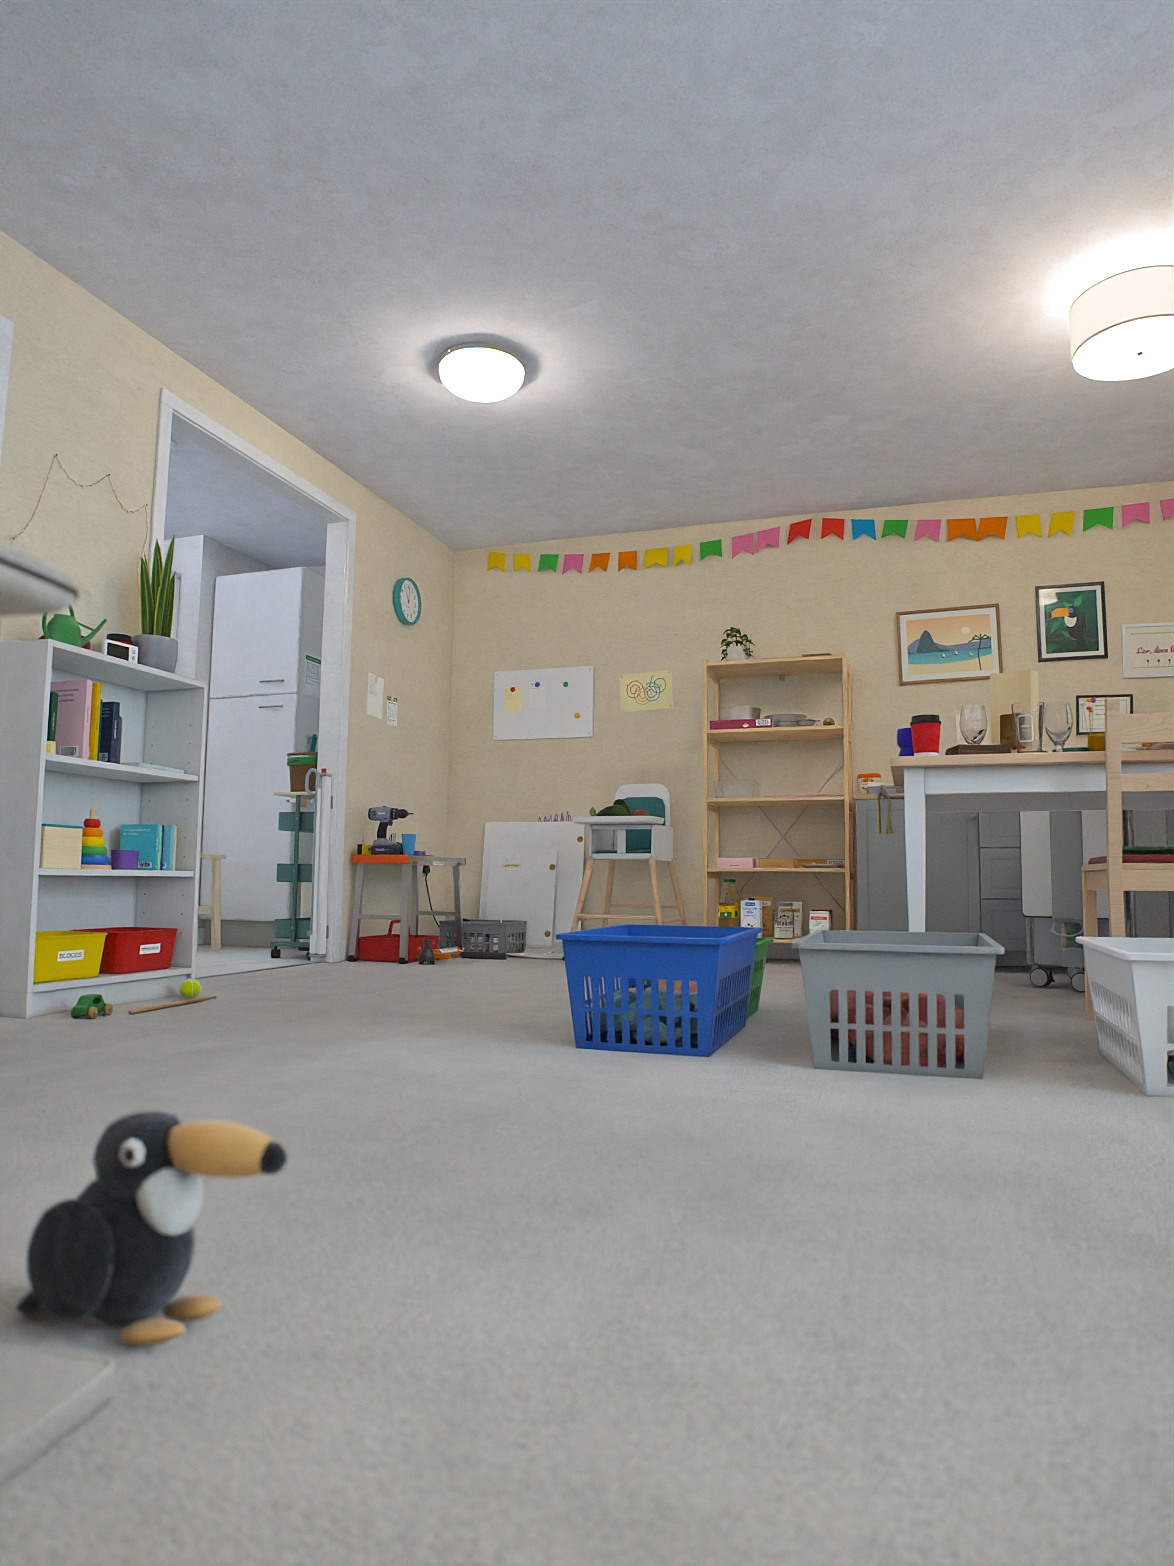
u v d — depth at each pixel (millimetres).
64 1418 662
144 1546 556
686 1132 1550
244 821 5394
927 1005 2006
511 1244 1063
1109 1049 2156
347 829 4654
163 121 2436
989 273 3046
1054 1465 647
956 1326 864
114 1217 809
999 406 3924
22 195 2701
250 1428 688
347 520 4696
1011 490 4778
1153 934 3602
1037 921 3715
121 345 3325
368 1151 1418
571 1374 778
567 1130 1556
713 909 5122
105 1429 678
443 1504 607
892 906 4413
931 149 2516
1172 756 2507
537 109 2408
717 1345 830
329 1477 632
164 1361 782
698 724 5240
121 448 3326
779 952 4985
